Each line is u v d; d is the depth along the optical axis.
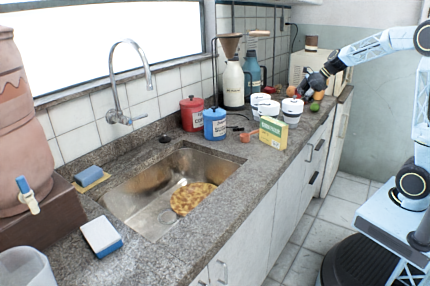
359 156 2.149
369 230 0.827
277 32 1.863
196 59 1.172
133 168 0.876
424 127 0.752
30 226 0.505
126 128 0.960
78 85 0.825
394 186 0.963
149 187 0.956
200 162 1.049
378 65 1.768
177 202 0.954
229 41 1.010
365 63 1.820
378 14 1.619
